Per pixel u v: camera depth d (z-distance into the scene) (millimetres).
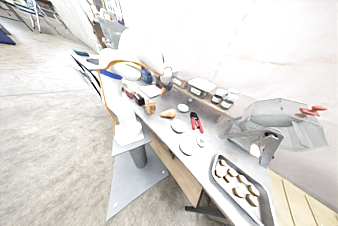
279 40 522
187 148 422
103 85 404
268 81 595
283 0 490
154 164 1025
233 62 639
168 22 830
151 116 556
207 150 444
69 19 3853
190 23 732
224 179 366
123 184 886
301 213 493
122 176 923
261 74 596
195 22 702
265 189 351
